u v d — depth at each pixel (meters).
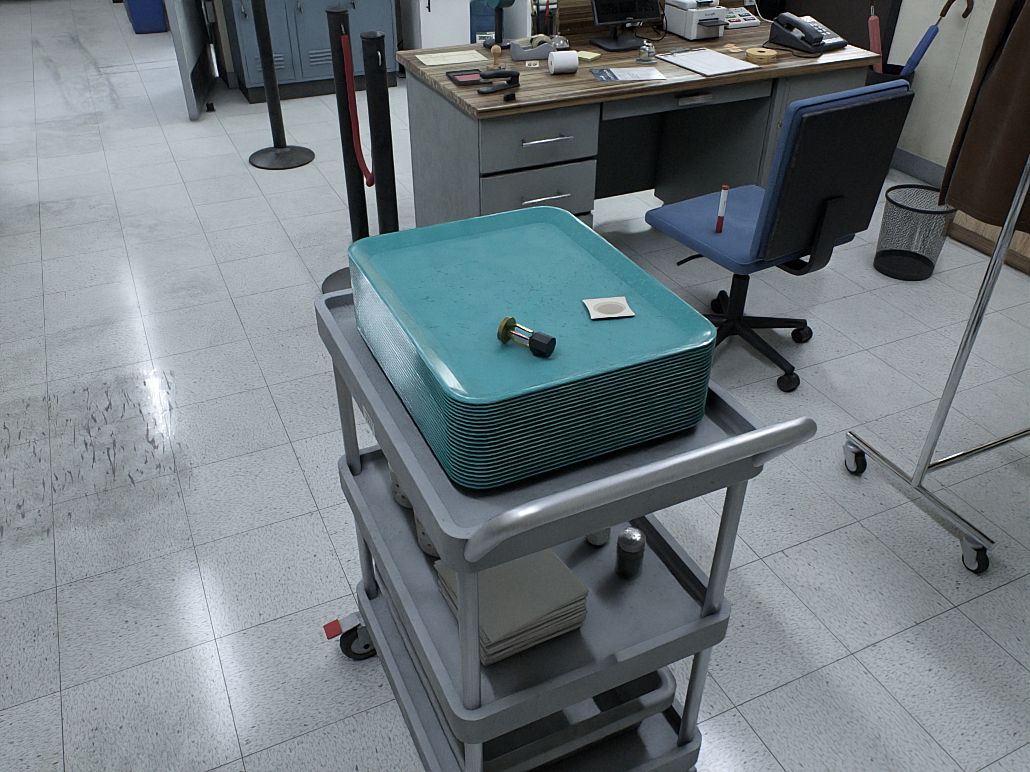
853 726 1.683
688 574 1.329
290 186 3.949
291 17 4.797
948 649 1.836
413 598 1.301
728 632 1.869
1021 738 1.664
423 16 5.077
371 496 1.488
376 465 1.556
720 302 2.934
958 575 2.010
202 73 4.966
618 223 3.635
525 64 2.828
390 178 2.562
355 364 1.192
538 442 0.991
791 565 2.033
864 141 2.199
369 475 1.534
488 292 1.159
